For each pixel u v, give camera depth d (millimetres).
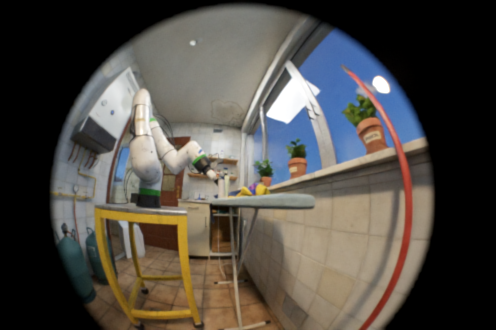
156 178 420
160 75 625
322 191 371
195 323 331
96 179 448
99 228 176
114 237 1120
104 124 272
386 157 98
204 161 562
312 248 385
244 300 677
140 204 396
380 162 127
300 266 428
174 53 371
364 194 197
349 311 111
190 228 1340
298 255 460
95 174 425
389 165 102
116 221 1304
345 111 186
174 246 1485
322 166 437
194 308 355
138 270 474
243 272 1145
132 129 253
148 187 427
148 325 191
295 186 522
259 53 543
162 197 1514
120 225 869
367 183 186
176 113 1525
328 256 297
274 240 703
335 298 194
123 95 309
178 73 711
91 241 257
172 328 263
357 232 208
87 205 330
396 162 78
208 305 577
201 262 1293
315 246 371
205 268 1160
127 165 1456
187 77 825
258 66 744
